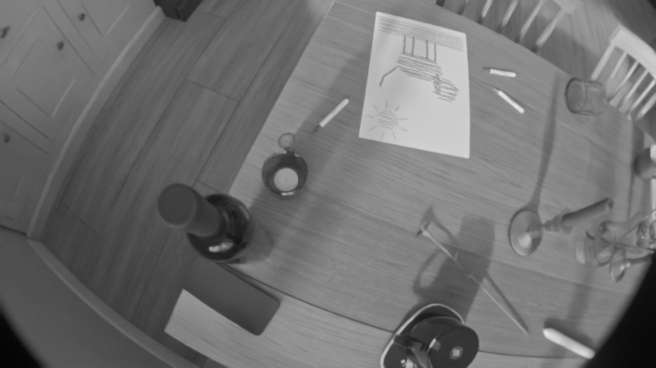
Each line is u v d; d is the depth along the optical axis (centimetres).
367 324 45.8
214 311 45.8
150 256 116.3
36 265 88.7
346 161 56.9
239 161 134.3
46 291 76.9
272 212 53.1
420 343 35.6
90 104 134.2
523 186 55.1
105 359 64.5
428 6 72.4
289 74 151.4
